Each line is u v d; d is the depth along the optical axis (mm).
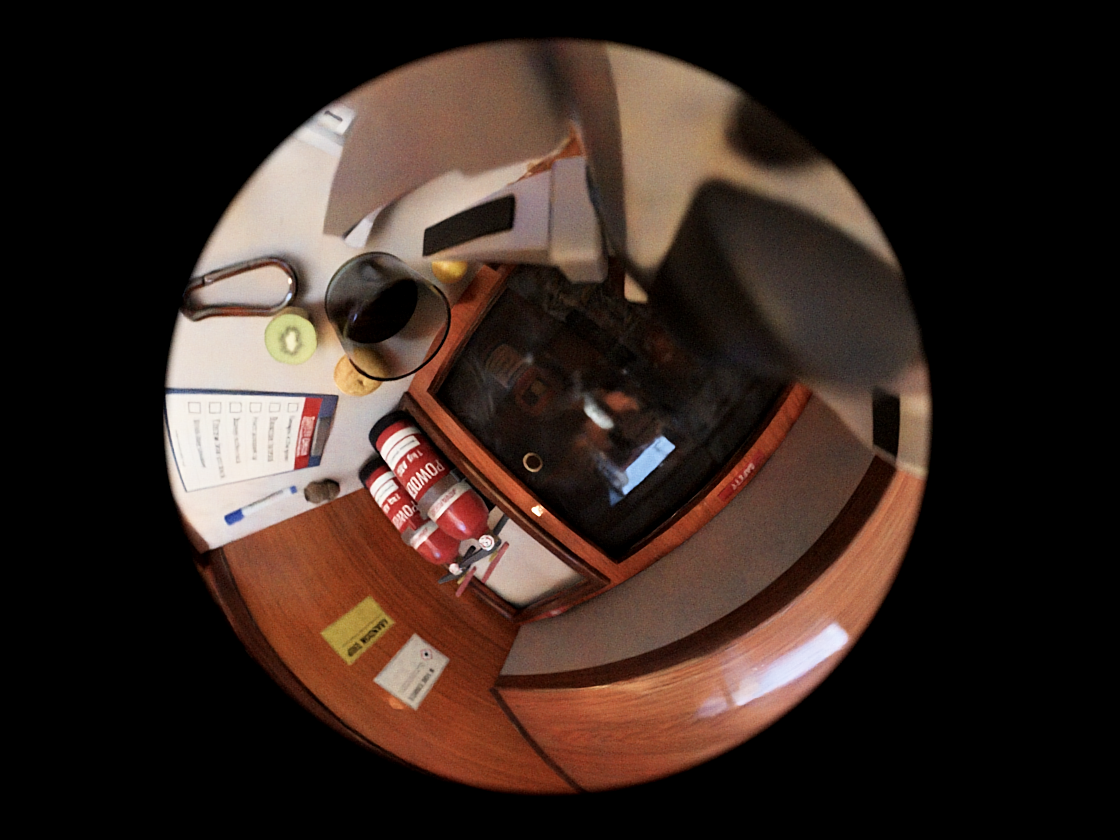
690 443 402
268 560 112
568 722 107
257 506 116
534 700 148
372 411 283
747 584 113
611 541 352
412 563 331
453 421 306
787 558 94
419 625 232
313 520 232
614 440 618
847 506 62
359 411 257
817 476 111
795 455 154
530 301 341
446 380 337
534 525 282
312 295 106
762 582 101
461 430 304
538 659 219
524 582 354
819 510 90
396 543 341
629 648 152
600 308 356
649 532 269
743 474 203
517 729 118
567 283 343
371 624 177
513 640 306
